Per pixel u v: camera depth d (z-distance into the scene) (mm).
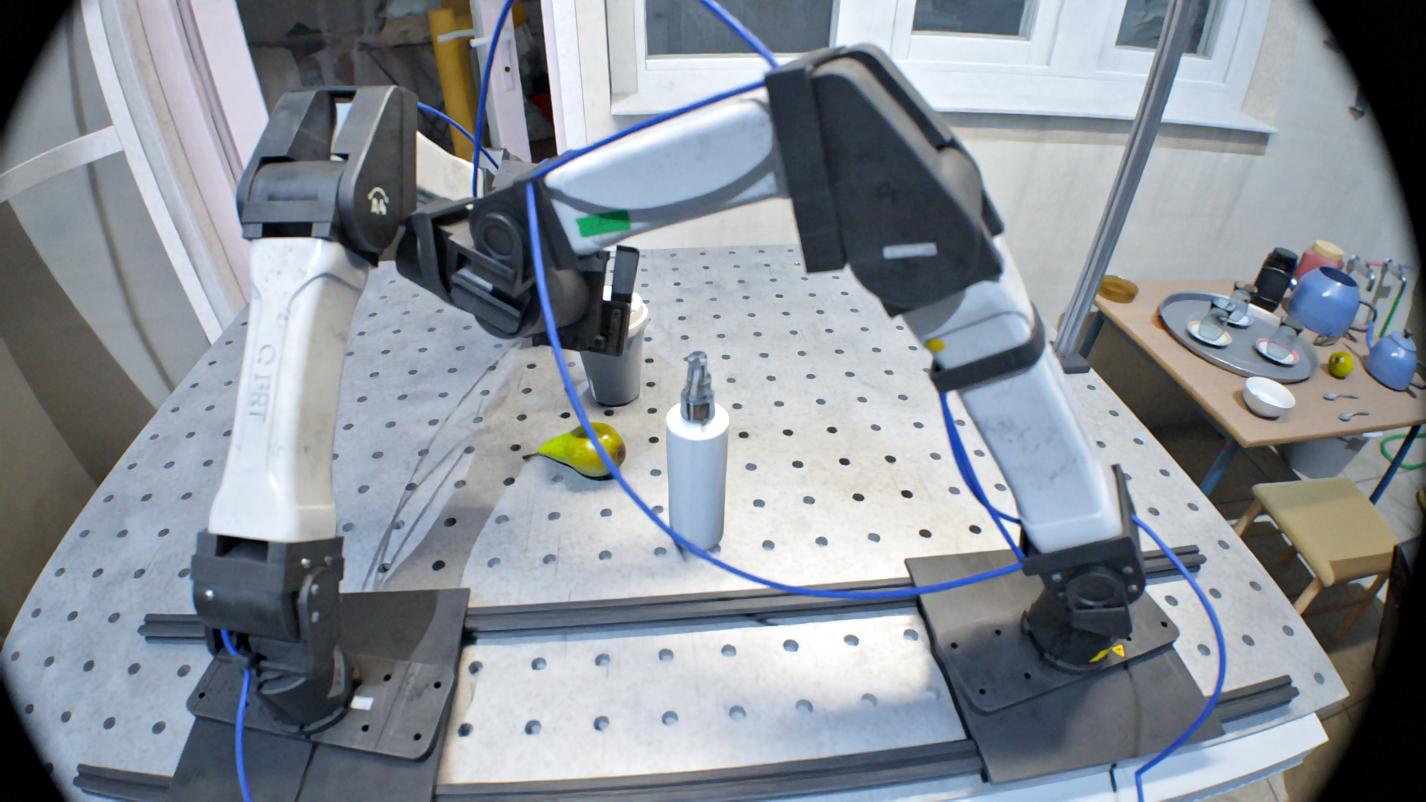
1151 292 1475
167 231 1218
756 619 535
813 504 640
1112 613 390
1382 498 1650
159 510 627
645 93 1304
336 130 456
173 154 1251
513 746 453
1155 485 655
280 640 403
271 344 386
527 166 533
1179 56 583
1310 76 1249
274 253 395
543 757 447
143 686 472
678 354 852
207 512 627
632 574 574
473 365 833
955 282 307
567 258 402
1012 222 1454
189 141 1273
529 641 522
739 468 681
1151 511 634
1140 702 442
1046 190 1409
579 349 578
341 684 426
